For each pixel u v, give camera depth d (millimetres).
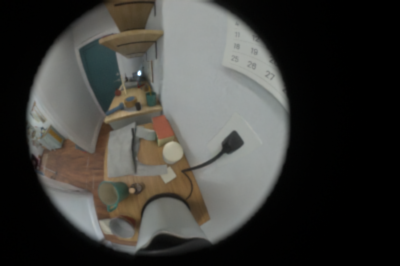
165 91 374
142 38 193
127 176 227
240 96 56
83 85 886
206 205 121
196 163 210
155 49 301
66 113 510
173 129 389
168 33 137
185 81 184
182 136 295
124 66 1096
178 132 330
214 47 55
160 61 311
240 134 63
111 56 831
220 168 106
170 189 195
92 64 760
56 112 308
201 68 111
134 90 754
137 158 284
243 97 51
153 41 247
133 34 137
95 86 1138
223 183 87
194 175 225
